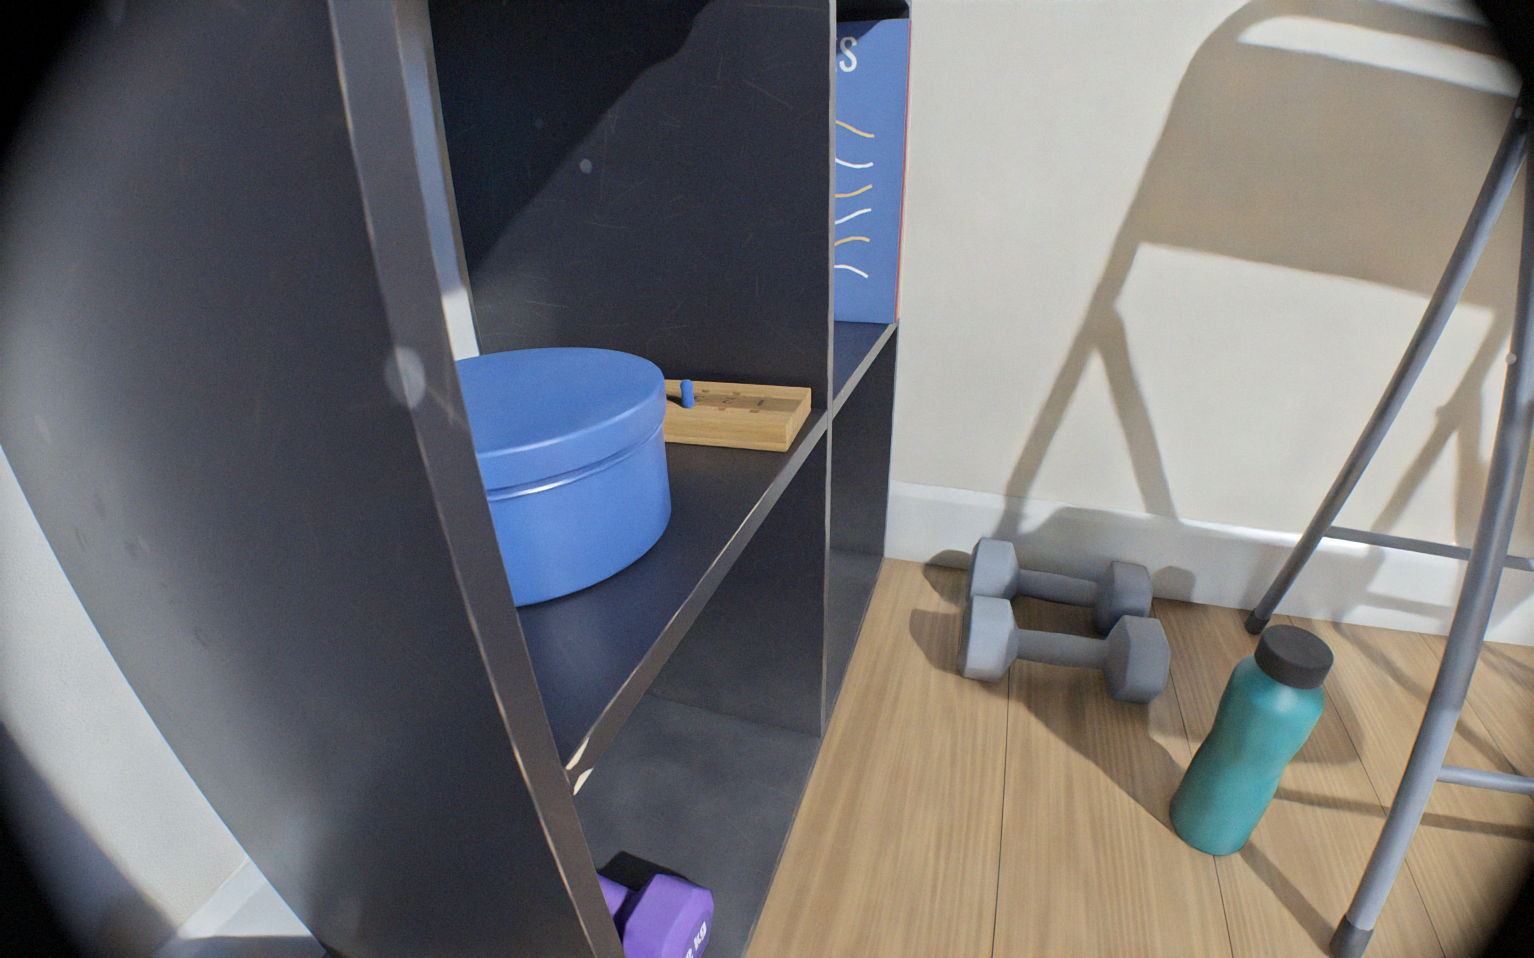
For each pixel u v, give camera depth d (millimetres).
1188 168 624
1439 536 684
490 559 152
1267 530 756
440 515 135
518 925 234
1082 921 460
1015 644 684
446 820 208
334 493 145
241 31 97
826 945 457
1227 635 755
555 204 465
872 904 486
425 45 447
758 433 401
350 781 225
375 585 156
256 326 129
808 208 412
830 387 470
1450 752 555
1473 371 598
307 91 99
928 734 645
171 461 169
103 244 137
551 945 233
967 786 586
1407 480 673
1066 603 781
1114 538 818
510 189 471
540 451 238
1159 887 478
